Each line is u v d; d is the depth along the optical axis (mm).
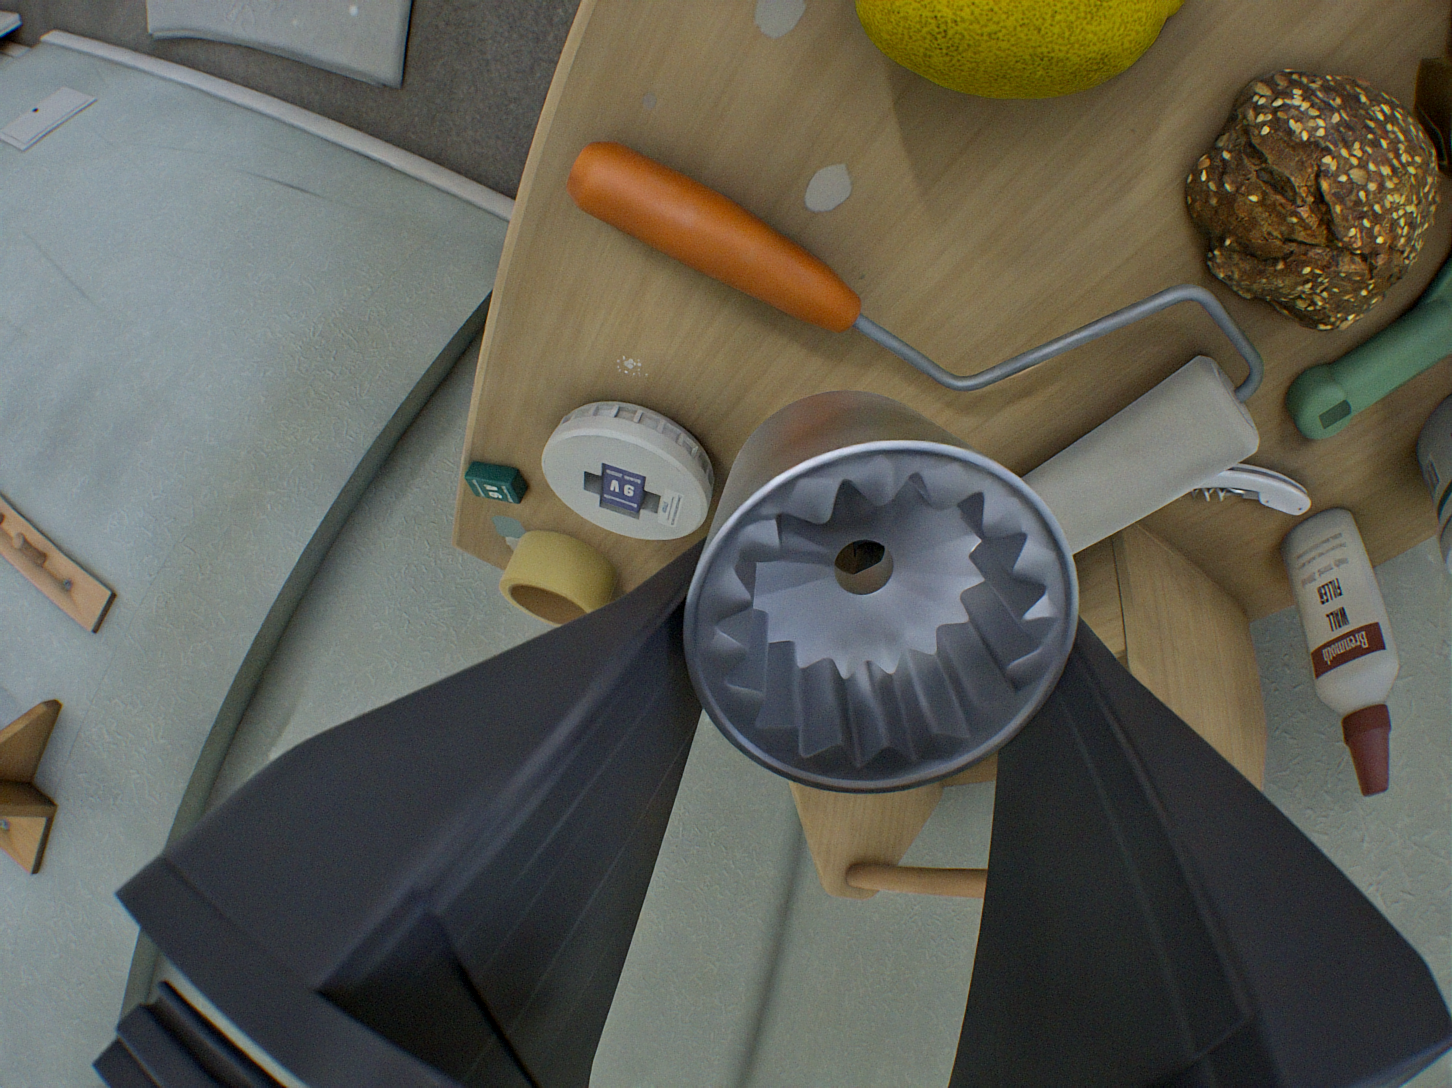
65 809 329
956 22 101
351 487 729
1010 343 245
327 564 727
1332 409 184
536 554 484
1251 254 153
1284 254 140
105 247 596
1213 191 146
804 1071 556
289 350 728
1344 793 250
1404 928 145
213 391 641
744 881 799
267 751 577
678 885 754
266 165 829
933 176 194
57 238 539
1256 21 101
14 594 378
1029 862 56
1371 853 204
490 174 1029
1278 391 210
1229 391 190
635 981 654
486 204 1030
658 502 371
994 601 75
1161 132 149
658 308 279
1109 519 248
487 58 821
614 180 197
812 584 84
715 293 265
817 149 198
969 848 582
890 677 86
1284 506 248
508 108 904
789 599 85
